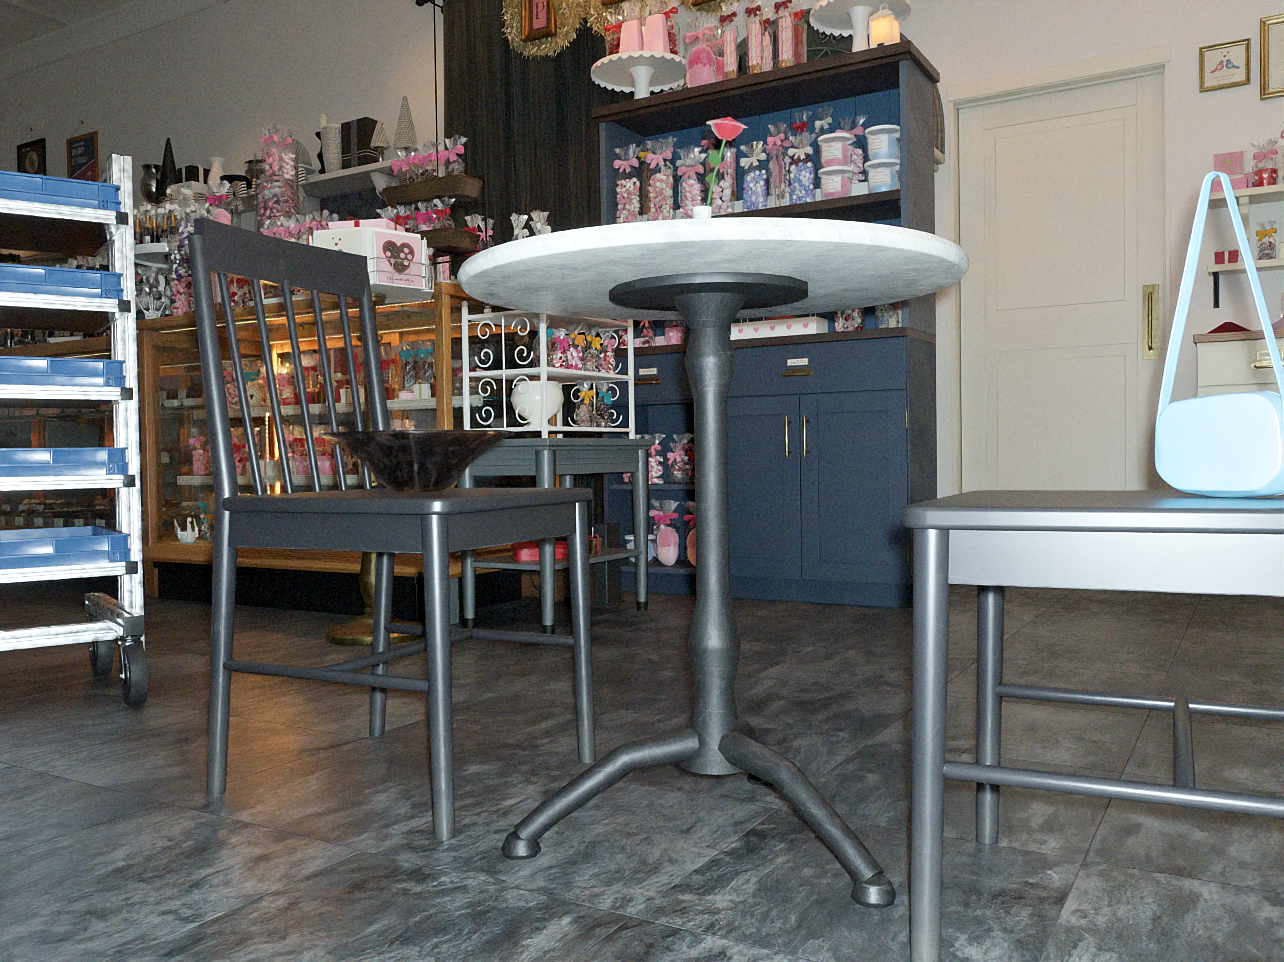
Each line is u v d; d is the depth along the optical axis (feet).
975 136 15.091
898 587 11.304
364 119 19.781
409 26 20.090
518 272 4.067
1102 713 6.665
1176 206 13.579
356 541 4.856
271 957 3.566
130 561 7.389
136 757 6.017
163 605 12.408
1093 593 12.169
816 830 4.100
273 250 5.766
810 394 11.576
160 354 15.965
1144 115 13.979
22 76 26.678
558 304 4.940
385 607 6.342
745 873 4.216
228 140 22.796
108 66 24.867
